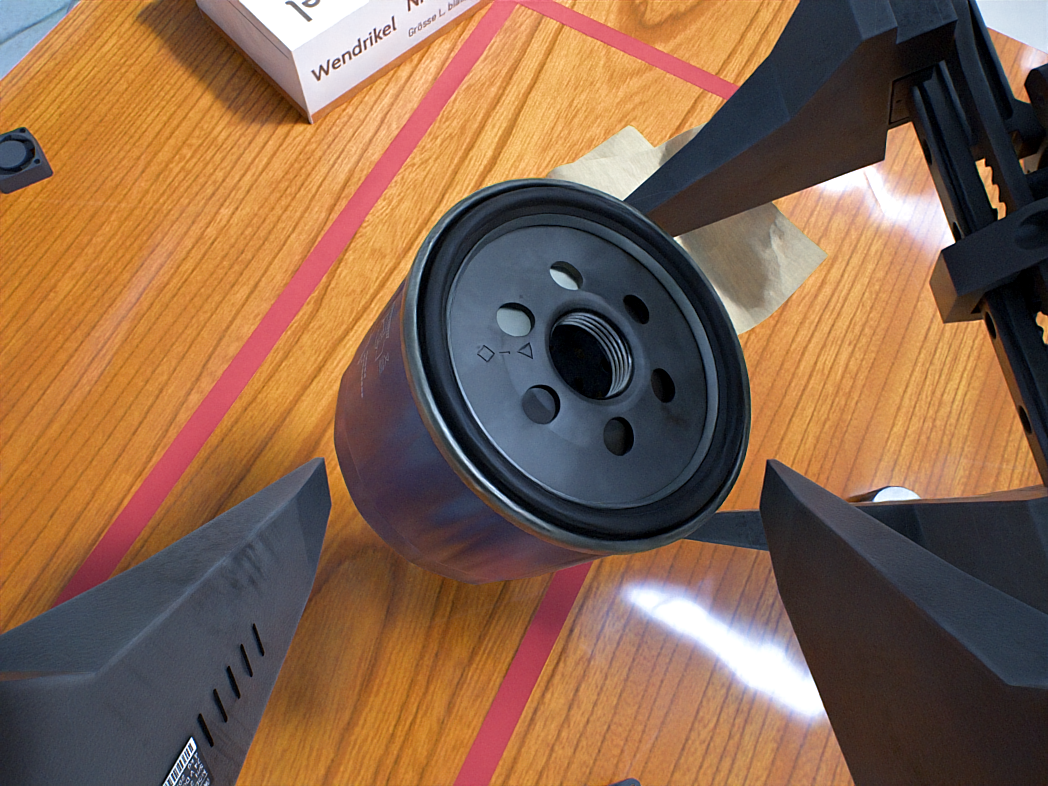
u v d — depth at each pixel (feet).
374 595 1.363
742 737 1.334
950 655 0.251
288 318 1.528
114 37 1.724
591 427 0.460
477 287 0.464
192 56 1.725
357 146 1.680
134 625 0.259
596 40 1.839
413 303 0.424
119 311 1.504
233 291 1.539
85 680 0.230
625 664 1.359
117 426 1.427
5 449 1.396
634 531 0.435
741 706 1.351
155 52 1.720
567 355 0.578
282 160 1.652
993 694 0.232
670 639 1.380
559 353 0.582
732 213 0.625
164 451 1.419
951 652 0.251
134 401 1.446
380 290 1.567
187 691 0.284
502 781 1.279
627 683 1.348
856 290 1.661
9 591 1.316
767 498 0.401
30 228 1.549
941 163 0.500
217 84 1.705
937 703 0.260
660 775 1.302
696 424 0.510
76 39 1.714
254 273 1.556
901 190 1.763
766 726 1.343
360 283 1.568
